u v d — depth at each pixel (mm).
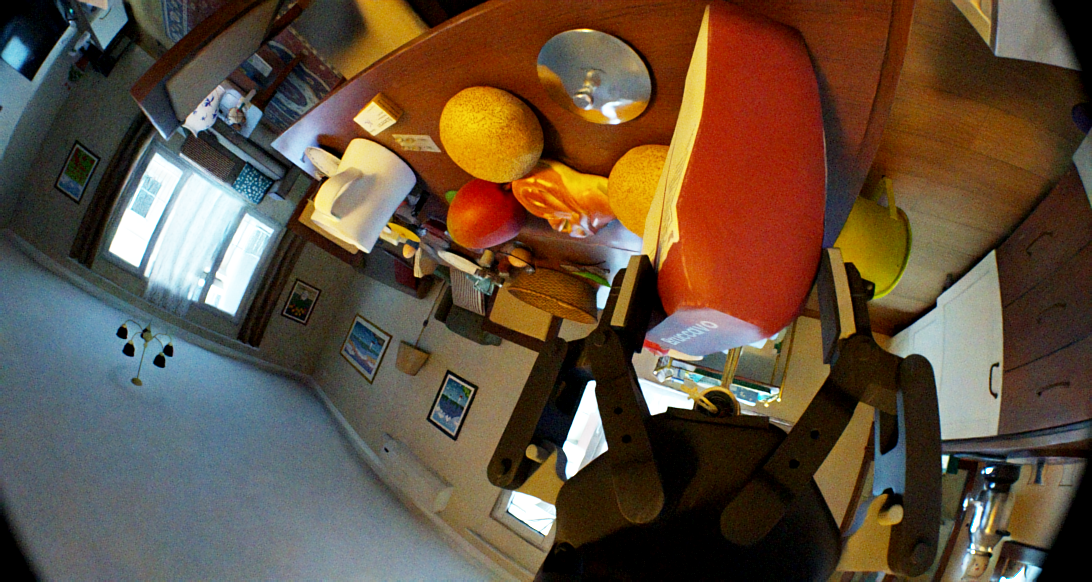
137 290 2169
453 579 1771
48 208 984
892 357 60
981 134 345
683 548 61
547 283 815
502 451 105
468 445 2691
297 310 4110
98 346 1252
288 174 2972
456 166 522
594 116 289
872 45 108
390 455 2793
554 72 254
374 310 4185
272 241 3674
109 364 1255
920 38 332
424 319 3623
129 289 2074
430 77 332
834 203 241
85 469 491
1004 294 386
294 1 1033
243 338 3385
